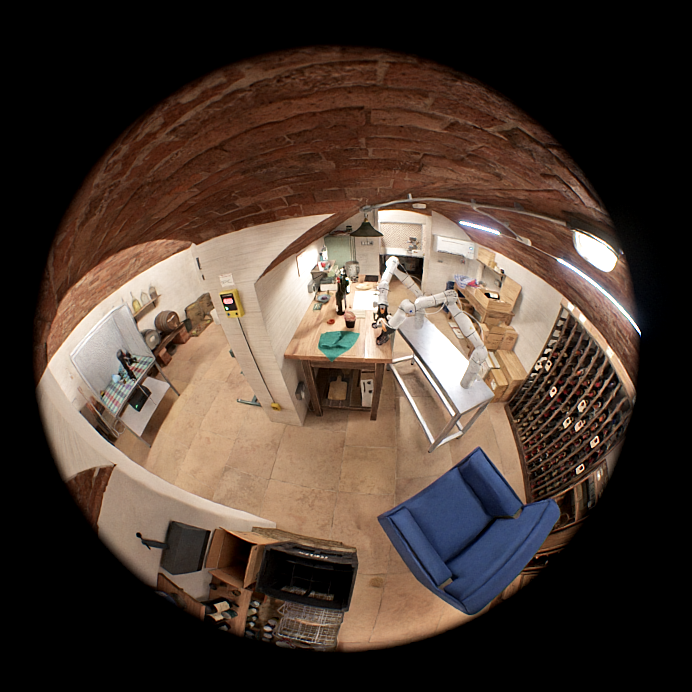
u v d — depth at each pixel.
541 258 0.880
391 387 2.134
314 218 0.698
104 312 1.462
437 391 1.843
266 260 0.844
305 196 0.577
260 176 0.388
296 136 0.188
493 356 1.865
